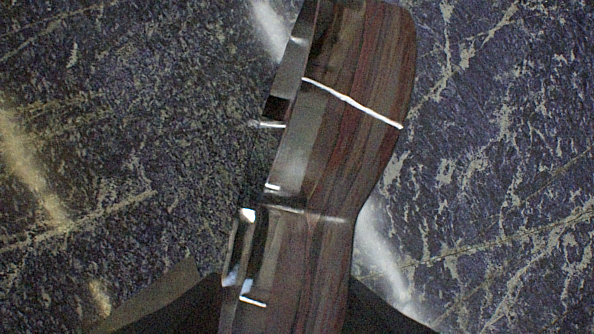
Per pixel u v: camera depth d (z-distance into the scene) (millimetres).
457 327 290
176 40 252
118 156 252
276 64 260
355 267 277
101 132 250
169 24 250
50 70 244
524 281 294
